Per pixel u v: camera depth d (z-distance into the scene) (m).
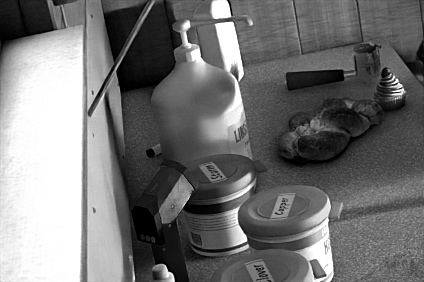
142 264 2.053
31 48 1.485
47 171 1.117
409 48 2.902
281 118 2.538
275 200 1.895
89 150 1.618
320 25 2.863
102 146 1.881
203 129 2.134
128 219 2.165
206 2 2.709
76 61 1.405
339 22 2.865
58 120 1.235
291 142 2.330
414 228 1.996
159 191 1.892
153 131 2.602
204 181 2.009
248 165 2.028
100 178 1.710
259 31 2.853
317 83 2.646
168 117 2.143
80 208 1.029
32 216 1.032
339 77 2.635
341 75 2.634
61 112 1.256
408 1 2.862
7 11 1.528
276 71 2.806
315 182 2.225
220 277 1.696
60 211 1.031
